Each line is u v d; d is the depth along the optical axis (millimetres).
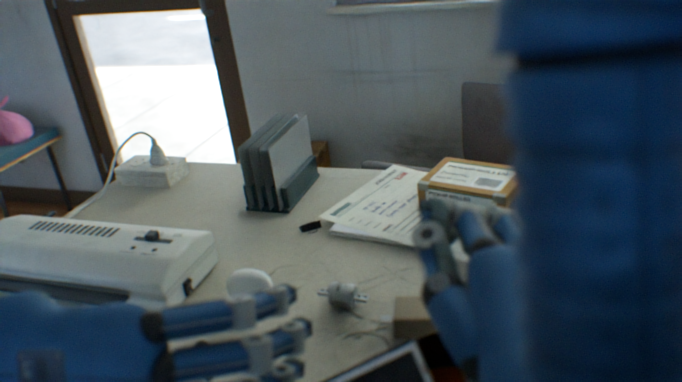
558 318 270
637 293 255
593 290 260
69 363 510
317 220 996
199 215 1058
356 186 1088
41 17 2796
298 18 2394
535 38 242
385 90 2413
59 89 2957
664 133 238
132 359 502
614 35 225
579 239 255
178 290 815
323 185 1106
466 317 475
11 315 516
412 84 2366
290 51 2470
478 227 543
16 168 3311
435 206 571
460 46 2240
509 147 1970
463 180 940
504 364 434
